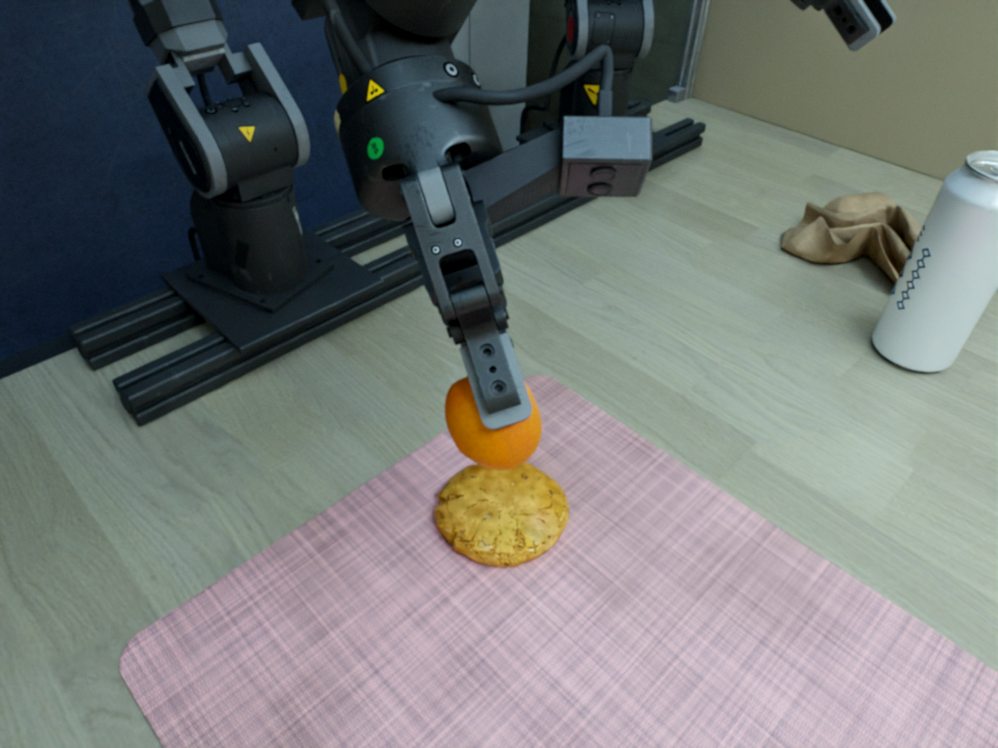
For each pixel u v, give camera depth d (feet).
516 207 1.152
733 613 1.383
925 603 1.414
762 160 2.946
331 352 1.959
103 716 1.218
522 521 1.466
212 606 1.371
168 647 1.307
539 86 1.056
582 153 1.059
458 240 0.906
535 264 2.315
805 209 2.503
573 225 2.510
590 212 2.583
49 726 1.204
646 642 1.334
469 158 1.070
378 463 1.660
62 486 1.589
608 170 1.075
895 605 1.403
